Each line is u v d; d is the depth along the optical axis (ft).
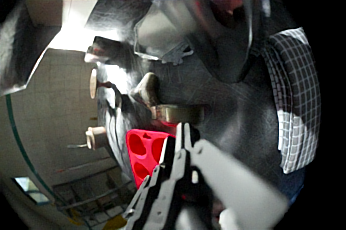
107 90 1.373
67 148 3.177
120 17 0.818
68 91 2.894
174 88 0.621
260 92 0.268
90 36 1.244
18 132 1.247
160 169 0.245
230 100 0.392
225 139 0.419
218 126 0.447
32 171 1.544
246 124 0.335
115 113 1.239
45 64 1.881
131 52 0.899
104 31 1.147
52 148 2.599
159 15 0.394
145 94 0.694
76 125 3.416
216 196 0.412
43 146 2.249
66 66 2.560
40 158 2.065
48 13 0.311
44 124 2.292
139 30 0.515
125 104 1.043
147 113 0.819
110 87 1.226
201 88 0.499
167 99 0.668
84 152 3.867
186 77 0.554
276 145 0.185
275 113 0.206
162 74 0.674
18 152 1.097
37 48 0.568
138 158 0.763
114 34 1.168
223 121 0.427
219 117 0.442
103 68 1.468
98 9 0.592
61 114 2.840
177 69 0.588
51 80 2.256
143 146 0.888
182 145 0.233
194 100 0.537
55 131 2.701
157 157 0.643
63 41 1.258
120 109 1.087
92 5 0.547
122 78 1.045
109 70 1.289
